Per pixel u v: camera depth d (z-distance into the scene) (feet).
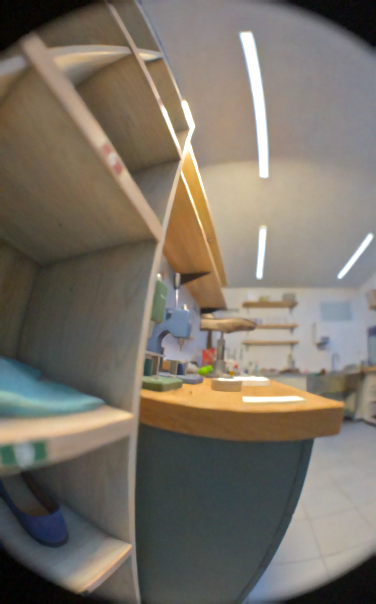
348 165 2.847
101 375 0.717
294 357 8.932
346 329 8.382
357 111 1.385
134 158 1.175
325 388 6.418
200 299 6.065
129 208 0.703
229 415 0.660
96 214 0.730
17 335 1.015
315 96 1.595
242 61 1.344
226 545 0.377
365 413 5.025
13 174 0.413
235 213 5.701
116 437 0.491
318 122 2.166
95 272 0.954
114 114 0.778
